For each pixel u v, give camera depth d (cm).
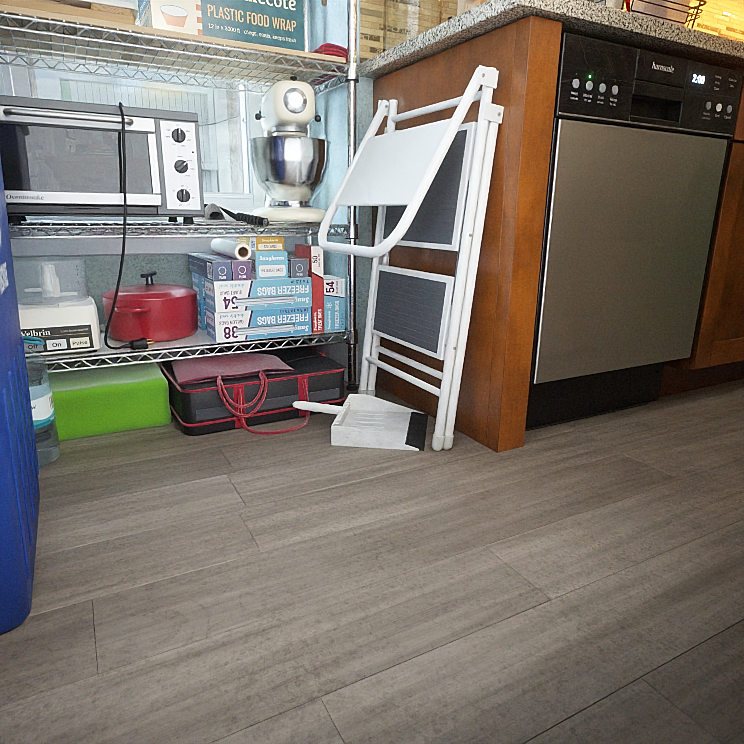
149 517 98.4
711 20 211.6
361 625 73.2
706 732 58.6
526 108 107.5
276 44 136.7
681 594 80.0
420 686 63.9
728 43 126.9
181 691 62.8
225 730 58.1
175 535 93.0
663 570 85.4
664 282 140.3
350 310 163.5
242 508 101.8
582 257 124.4
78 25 116.3
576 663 67.4
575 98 112.0
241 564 85.6
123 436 133.5
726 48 127.0
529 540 92.9
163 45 124.6
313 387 146.8
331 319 164.1
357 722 59.3
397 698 62.3
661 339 145.5
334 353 187.5
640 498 107.2
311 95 139.7
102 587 80.0
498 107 111.3
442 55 127.0
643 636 71.9
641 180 127.3
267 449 127.2
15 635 70.7
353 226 156.5
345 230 156.2
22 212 119.4
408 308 135.2
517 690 63.5
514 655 68.6
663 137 127.2
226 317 147.3
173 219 158.0
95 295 169.5
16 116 114.4
